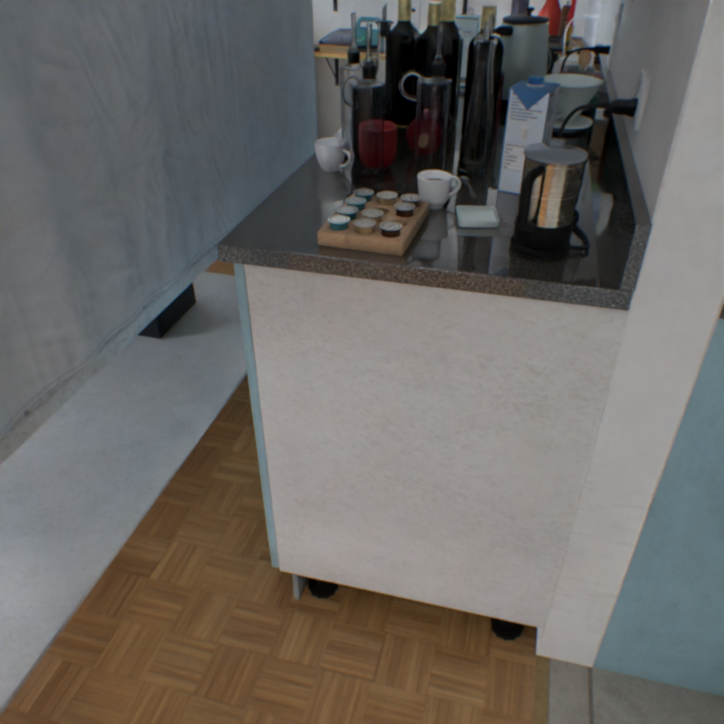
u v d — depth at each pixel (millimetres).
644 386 1003
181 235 1335
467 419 1124
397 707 1347
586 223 1116
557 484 1156
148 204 1211
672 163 817
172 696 1364
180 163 1300
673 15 925
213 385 1877
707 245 862
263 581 1600
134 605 1543
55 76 939
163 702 1354
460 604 1412
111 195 1099
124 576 1610
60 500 1507
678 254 878
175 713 1335
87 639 1470
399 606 1544
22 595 1297
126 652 1445
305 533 1407
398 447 1200
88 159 1029
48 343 1009
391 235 1005
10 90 851
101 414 1766
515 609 1376
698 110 777
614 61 1643
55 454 1635
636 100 1076
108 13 1025
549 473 1146
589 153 1445
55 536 1420
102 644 1460
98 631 1486
